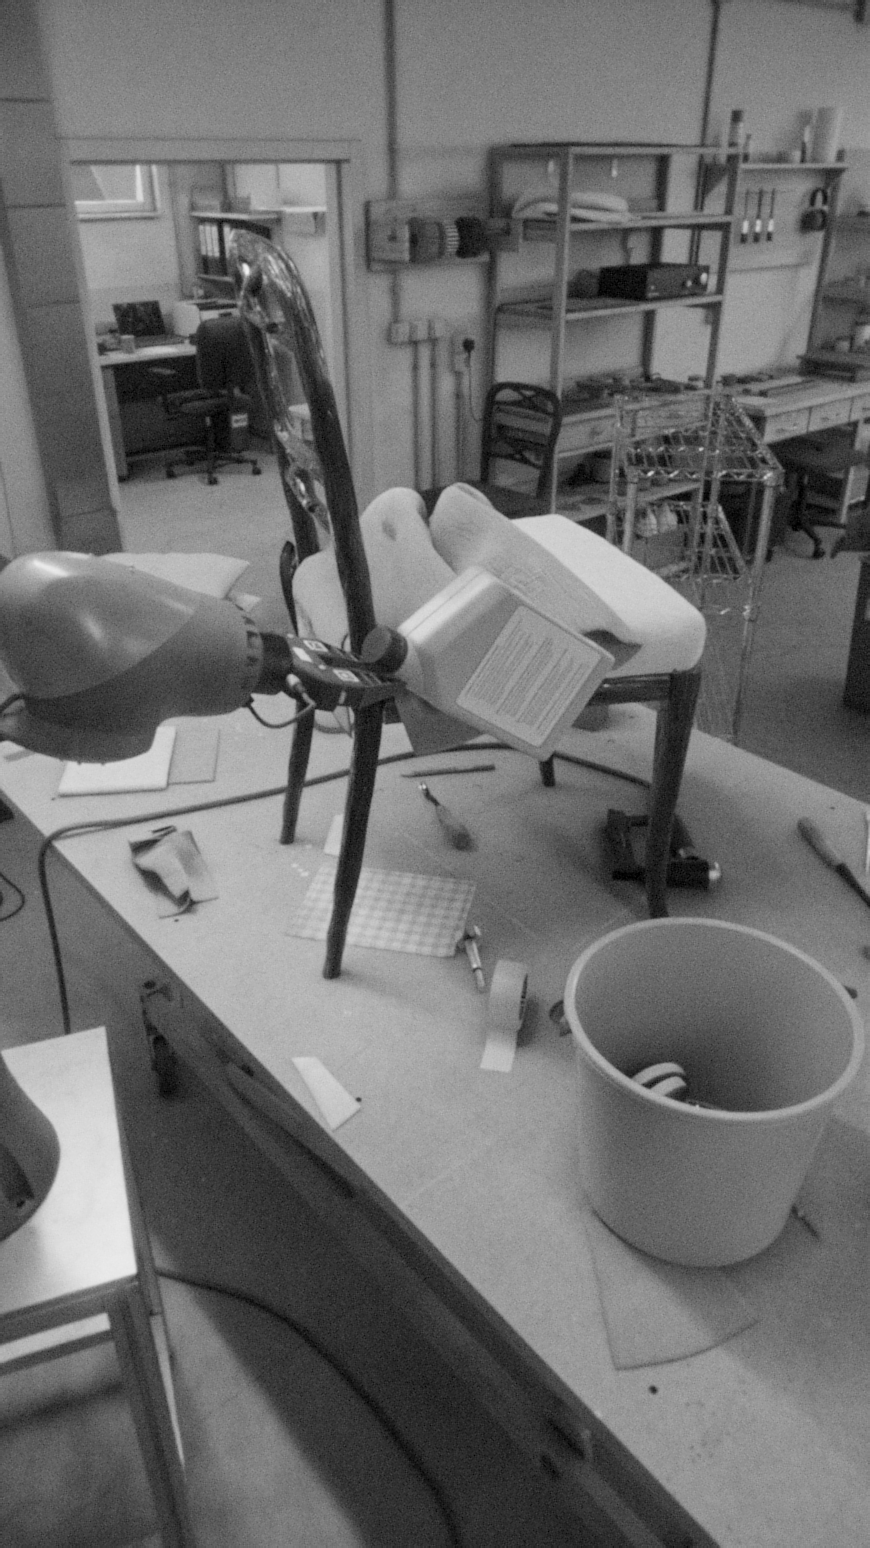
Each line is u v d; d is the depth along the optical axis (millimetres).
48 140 2921
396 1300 1689
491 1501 1608
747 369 5444
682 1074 1166
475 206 3967
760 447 2621
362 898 1577
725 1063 1191
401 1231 2014
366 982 1418
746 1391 946
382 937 1498
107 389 6416
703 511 5208
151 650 806
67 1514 1595
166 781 1866
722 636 4514
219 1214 2048
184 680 837
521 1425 1480
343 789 1854
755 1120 902
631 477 2477
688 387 4672
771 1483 880
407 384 4113
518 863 1657
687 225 4523
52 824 1760
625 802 1812
